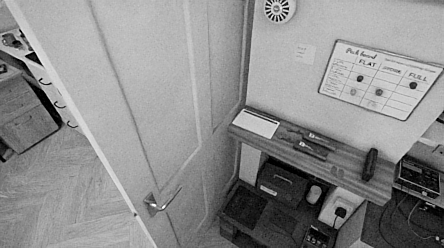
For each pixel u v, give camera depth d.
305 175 1.637
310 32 0.827
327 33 0.800
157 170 0.904
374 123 0.909
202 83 0.931
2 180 2.112
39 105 2.277
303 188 1.470
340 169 0.938
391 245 0.965
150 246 1.754
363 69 0.802
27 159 2.276
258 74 1.052
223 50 0.997
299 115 1.073
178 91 0.829
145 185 0.854
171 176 1.019
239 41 1.096
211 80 1.005
